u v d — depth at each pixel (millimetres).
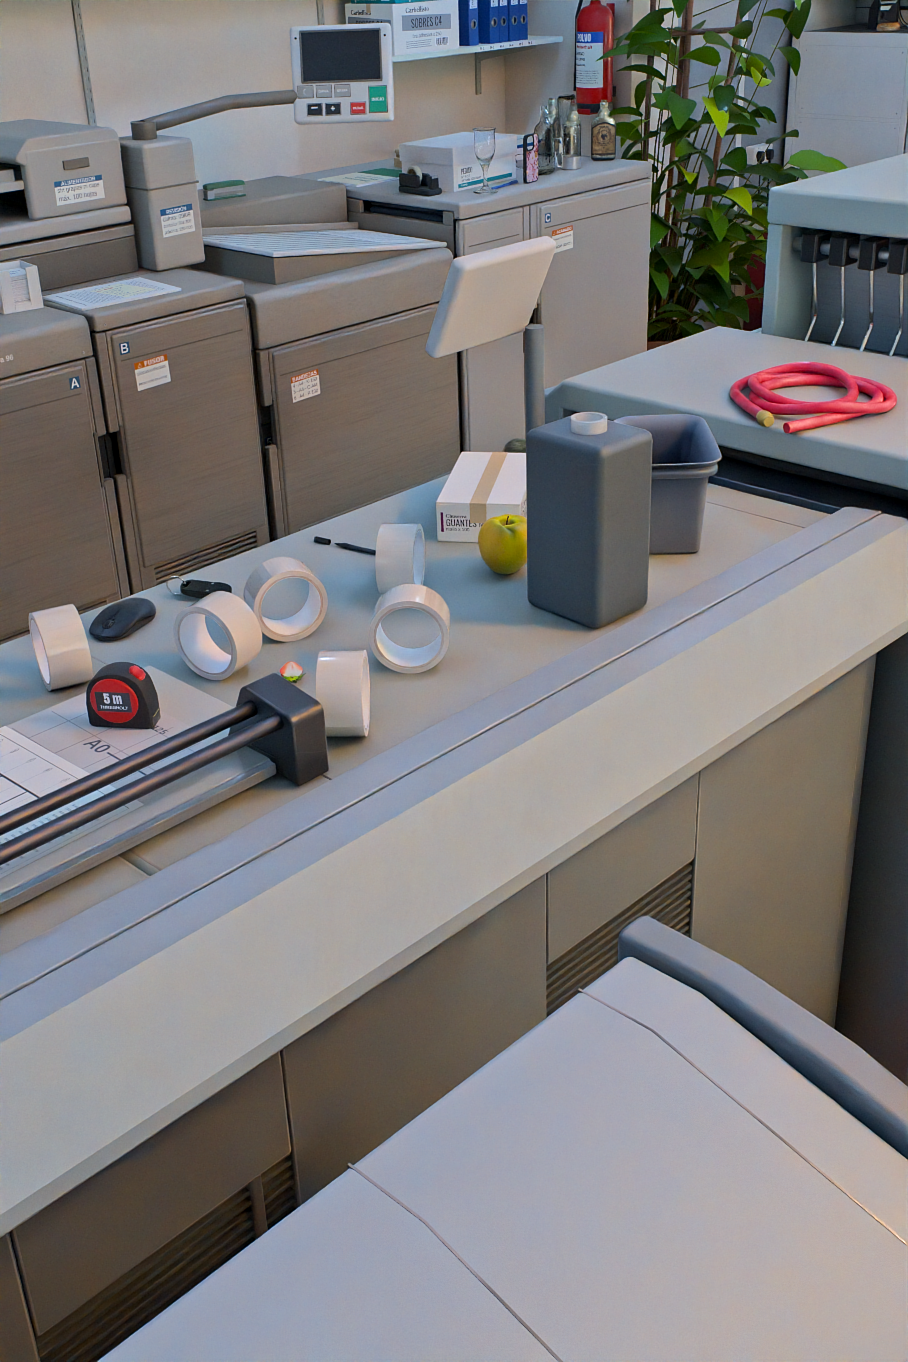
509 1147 1121
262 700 1471
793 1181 1138
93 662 1764
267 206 4552
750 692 1738
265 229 4522
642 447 1729
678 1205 1105
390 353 4424
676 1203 1106
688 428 2086
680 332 5811
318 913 1320
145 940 1236
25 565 3724
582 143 6032
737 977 1282
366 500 4540
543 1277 1041
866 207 2427
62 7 4693
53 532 3754
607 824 1563
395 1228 1056
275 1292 1010
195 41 5077
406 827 1398
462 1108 1160
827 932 2319
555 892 1698
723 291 5636
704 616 1766
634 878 1822
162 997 1214
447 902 1408
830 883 2269
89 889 1343
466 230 4499
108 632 1812
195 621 1726
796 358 2482
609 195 4938
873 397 2223
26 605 3762
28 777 1483
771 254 2587
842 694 2095
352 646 1777
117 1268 1347
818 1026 1244
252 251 4124
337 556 2034
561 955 1758
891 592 1952
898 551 1982
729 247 5794
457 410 4717
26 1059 1136
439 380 4613
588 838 1544
